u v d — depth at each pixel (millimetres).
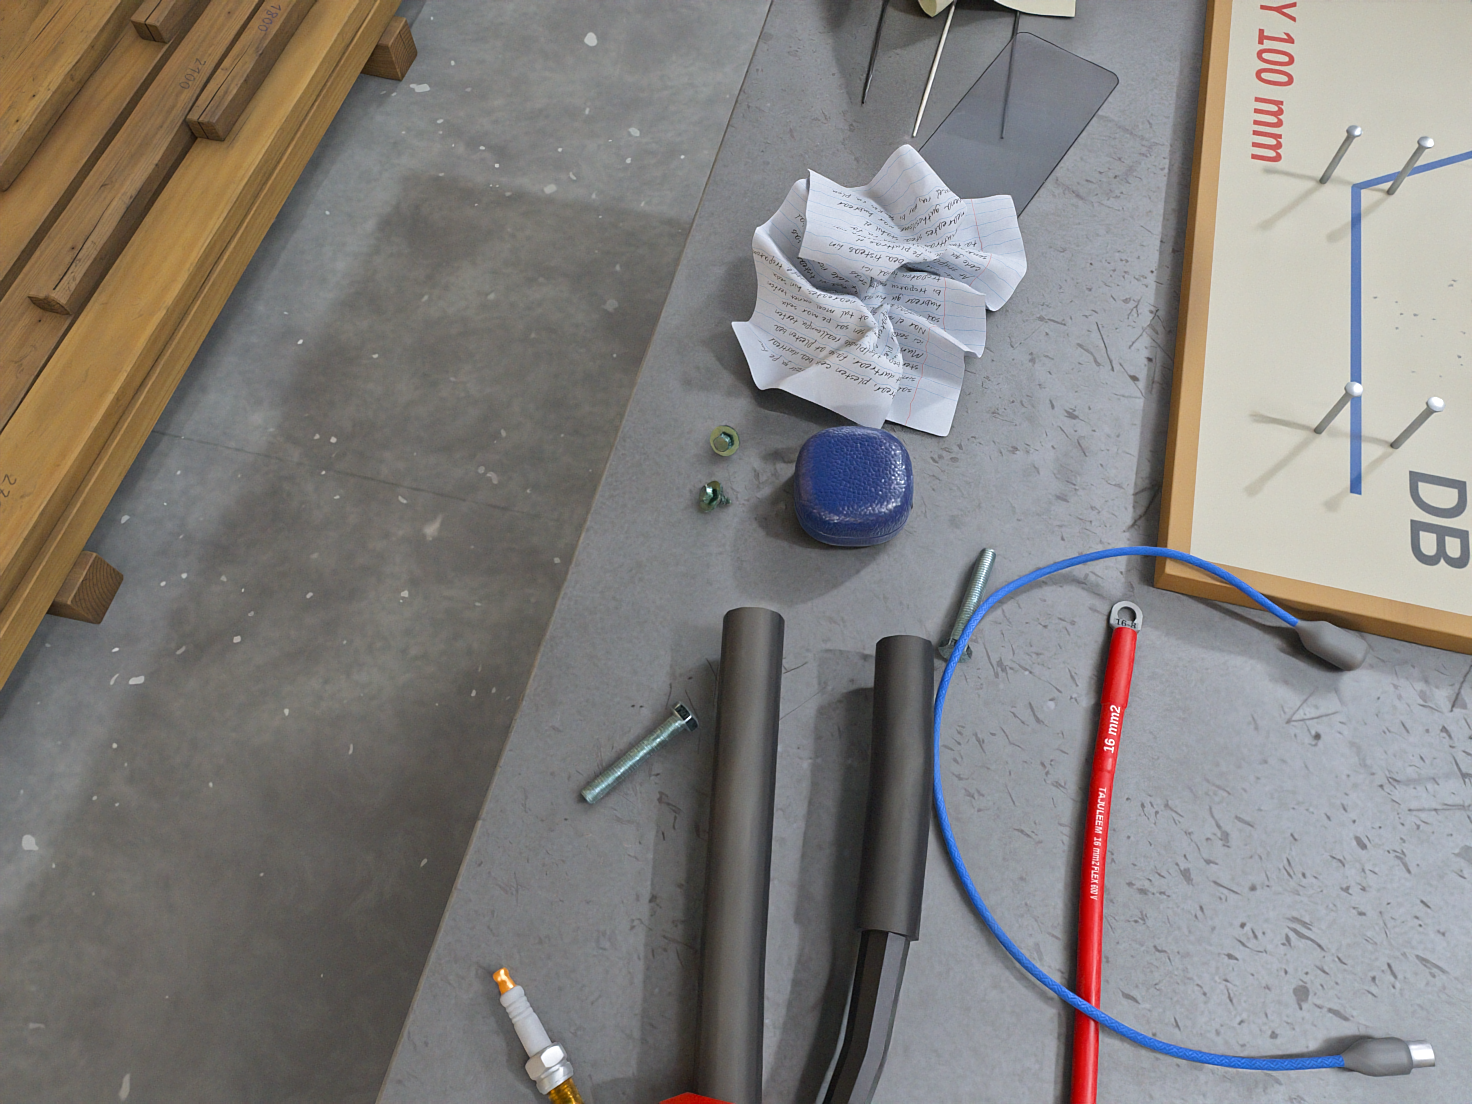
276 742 1387
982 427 522
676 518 502
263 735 1392
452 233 1768
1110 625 473
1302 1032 401
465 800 1349
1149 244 571
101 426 1430
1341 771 444
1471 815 435
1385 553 470
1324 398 506
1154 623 475
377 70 1921
